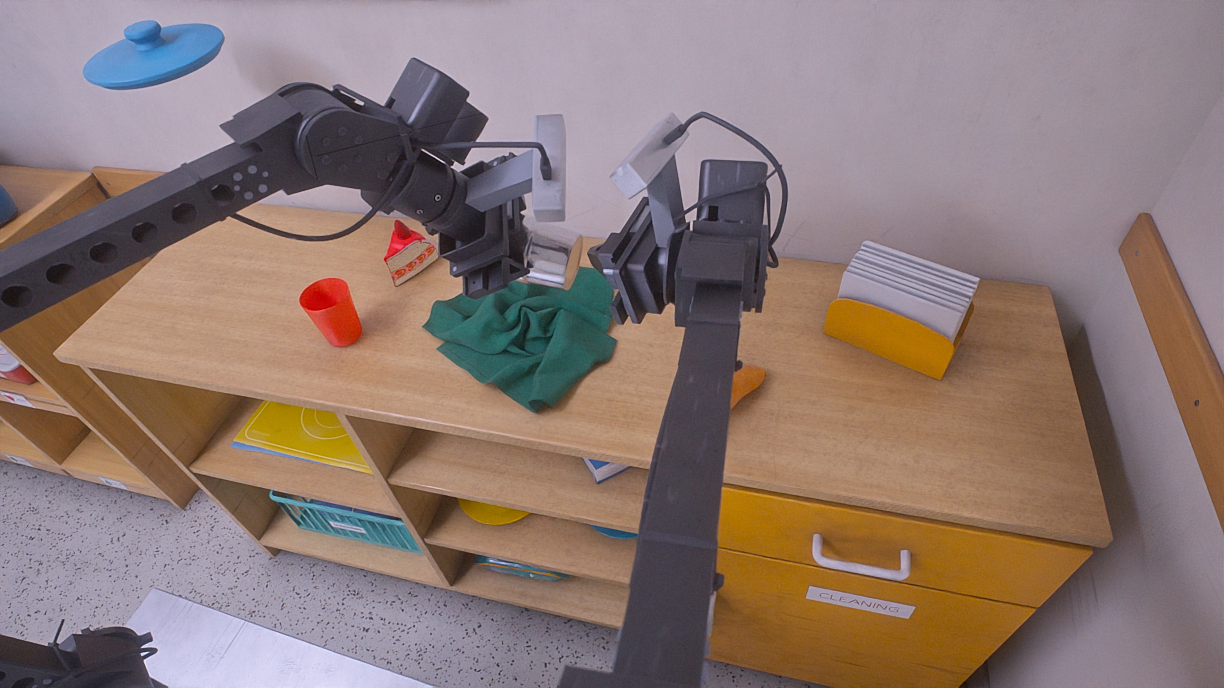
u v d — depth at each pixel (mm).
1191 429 735
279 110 477
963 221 992
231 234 1258
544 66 977
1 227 1263
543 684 1389
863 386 912
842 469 827
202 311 1112
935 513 786
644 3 876
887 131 921
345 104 548
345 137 487
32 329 1313
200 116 1212
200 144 1264
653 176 534
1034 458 818
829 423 874
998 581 854
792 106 929
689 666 241
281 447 1352
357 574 1583
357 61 1047
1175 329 791
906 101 885
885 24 823
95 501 1771
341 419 1010
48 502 1778
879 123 916
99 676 596
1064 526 755
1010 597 875
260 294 1132
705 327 426
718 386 376
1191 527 735
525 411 922
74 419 1755
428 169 562
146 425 1231
